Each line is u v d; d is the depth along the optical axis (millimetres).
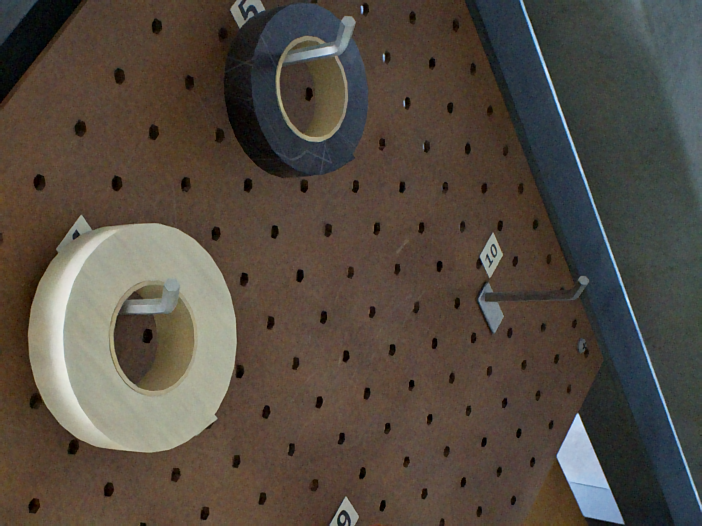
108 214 487
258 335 560
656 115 679
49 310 446
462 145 656
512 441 736
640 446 916
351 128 532
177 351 482
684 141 686
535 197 717
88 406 448
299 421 590
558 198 776
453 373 681
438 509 688
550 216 778
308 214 574
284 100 551
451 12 633
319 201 578
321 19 519
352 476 626
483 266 687
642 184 721
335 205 587
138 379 510
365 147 597
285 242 565
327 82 533
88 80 471
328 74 531
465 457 700
